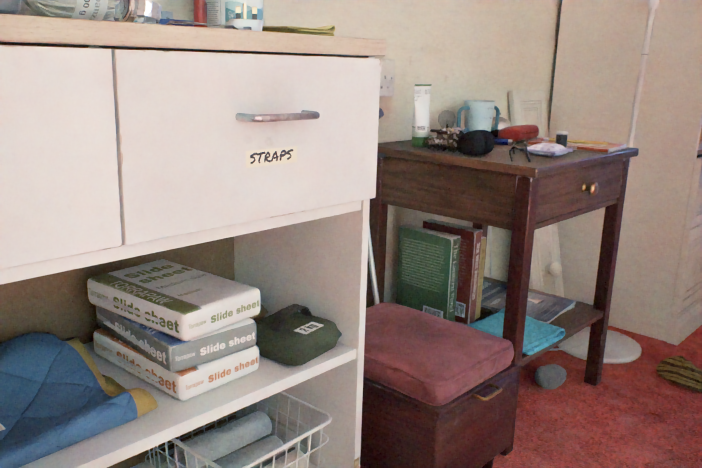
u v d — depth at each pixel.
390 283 1.797
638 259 2.124
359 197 1.056
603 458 1.470
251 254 1.305
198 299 0.973
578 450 1.498
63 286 1.092
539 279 2.139
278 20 1.354
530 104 2.123
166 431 0.886
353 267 1.125
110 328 1.054
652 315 2.123
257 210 0.907
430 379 1.159
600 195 1.587
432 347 1.259
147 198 0.780
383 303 1.500
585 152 1.552
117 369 1.049
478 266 1.613
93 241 0.741
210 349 0.971
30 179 0.679
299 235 1.203
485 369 1.245
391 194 1.568
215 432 1.212
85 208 0.727
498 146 1.614
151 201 0.785
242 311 1.006
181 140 0.799
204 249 1.286
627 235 2.135
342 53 0.967
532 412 1.656
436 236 1.552
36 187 0.684
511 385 1.329
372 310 1.447
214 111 0.826
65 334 1.110
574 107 2.184
